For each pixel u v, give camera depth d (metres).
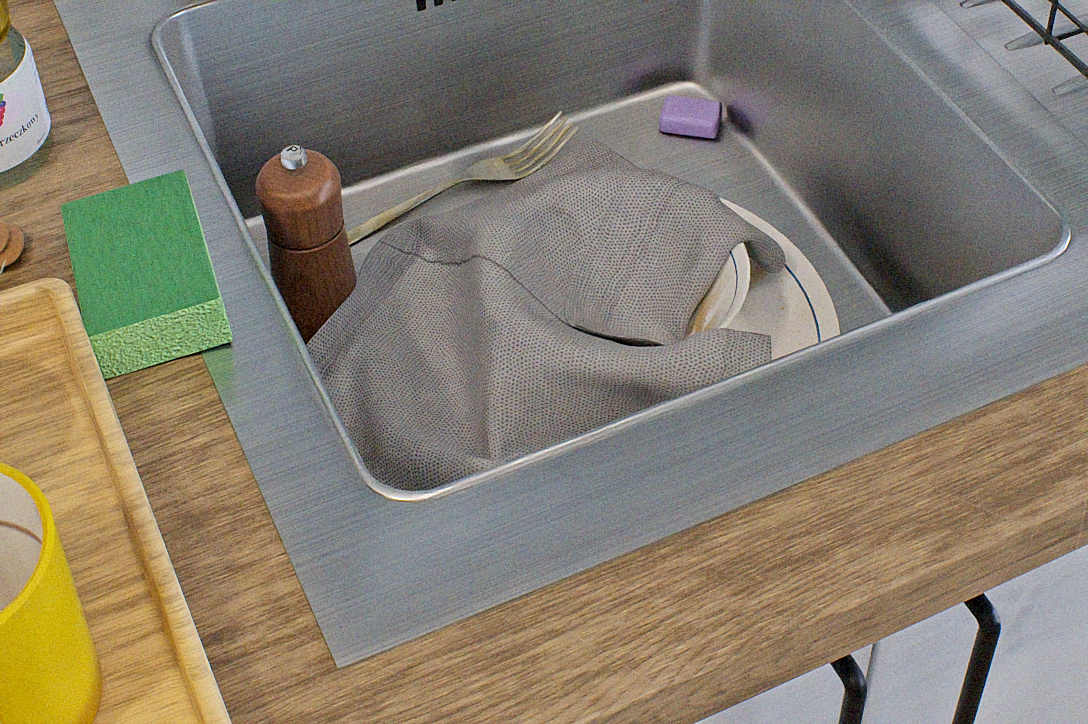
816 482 0.706
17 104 0.821
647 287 0.961
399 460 0.892
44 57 0.925
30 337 0.762
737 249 0.932
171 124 0.878
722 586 0.669
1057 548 0.712
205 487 0.710
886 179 0.957
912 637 0.798
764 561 0.678
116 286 0.753
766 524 0.691
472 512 0.696
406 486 0.891
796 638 0.658
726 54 1.099
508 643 0.652
